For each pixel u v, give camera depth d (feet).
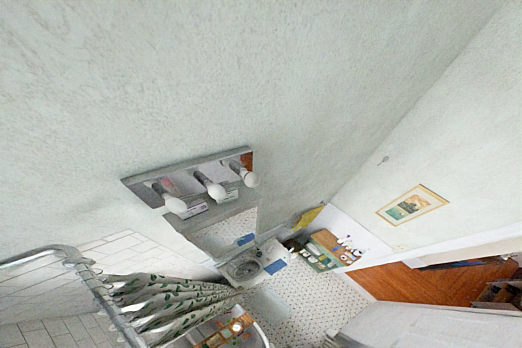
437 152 2.670
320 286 7.878
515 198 2.422
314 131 1.818
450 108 2.274
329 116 1.731
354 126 2.147
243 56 0.927
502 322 3.604
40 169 0.900
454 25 1.526
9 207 0.979
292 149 1.896
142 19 0.660
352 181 4.120
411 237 4.037
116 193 1.252
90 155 0.961
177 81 0.875
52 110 0.743
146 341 3.595
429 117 2.469
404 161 3.068
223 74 0.951
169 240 2.248
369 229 4.809
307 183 2.996
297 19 0.907
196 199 1.792
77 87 0.723
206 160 1.338
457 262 7.591
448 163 2.668
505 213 2.602
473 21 1.606
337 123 1.905
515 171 2.254
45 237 1.266
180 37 0.750
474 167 2.497
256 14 0.810
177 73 0.849
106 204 1.289
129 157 1.079
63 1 0.553
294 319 7.109
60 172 0.958
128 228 1.632
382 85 1.735
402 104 2.288
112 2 0.598
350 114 1.884
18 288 1.568
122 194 1.285
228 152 1.409
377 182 3.695
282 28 0.908
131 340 0.915
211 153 1.378
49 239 1.299
